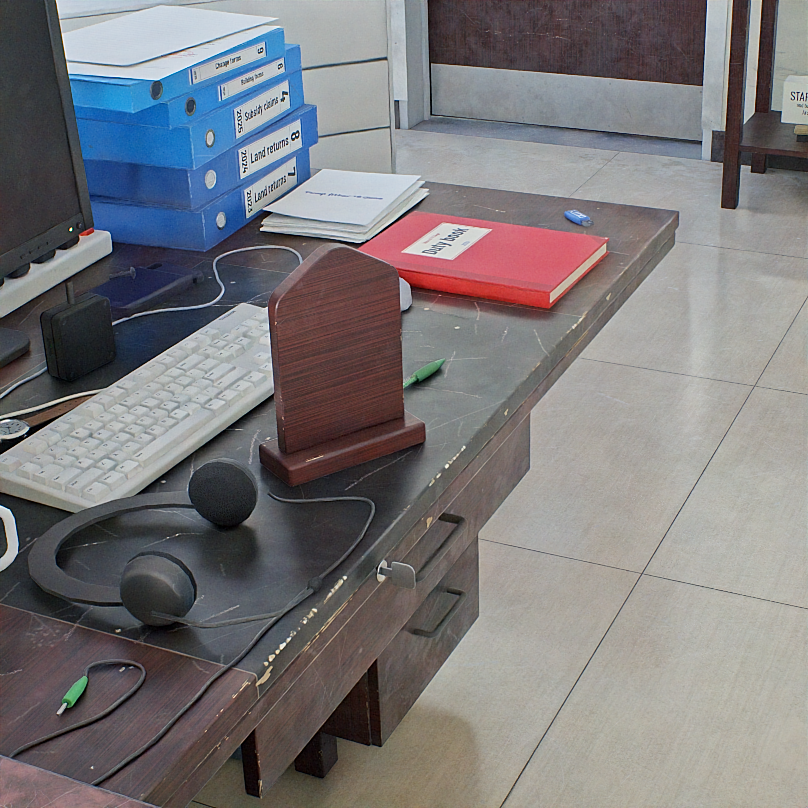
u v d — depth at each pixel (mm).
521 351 1616
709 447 2992
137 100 1759
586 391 3236
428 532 1473
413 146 4898
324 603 1201
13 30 1608
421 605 2085
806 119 4326
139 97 1761
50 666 1131
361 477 1379
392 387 1415
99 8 2703
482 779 2128
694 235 4075
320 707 1312
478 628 2460
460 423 1469
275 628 1167
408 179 2097
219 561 1257
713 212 4237
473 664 2373
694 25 4669
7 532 1207
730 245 3999
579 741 2196
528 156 4762
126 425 1440
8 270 1641
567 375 3310
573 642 2417
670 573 2588
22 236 1661
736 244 4005
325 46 2891
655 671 2341
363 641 1373
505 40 4960
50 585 1202
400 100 5040
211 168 1916
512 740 2203
